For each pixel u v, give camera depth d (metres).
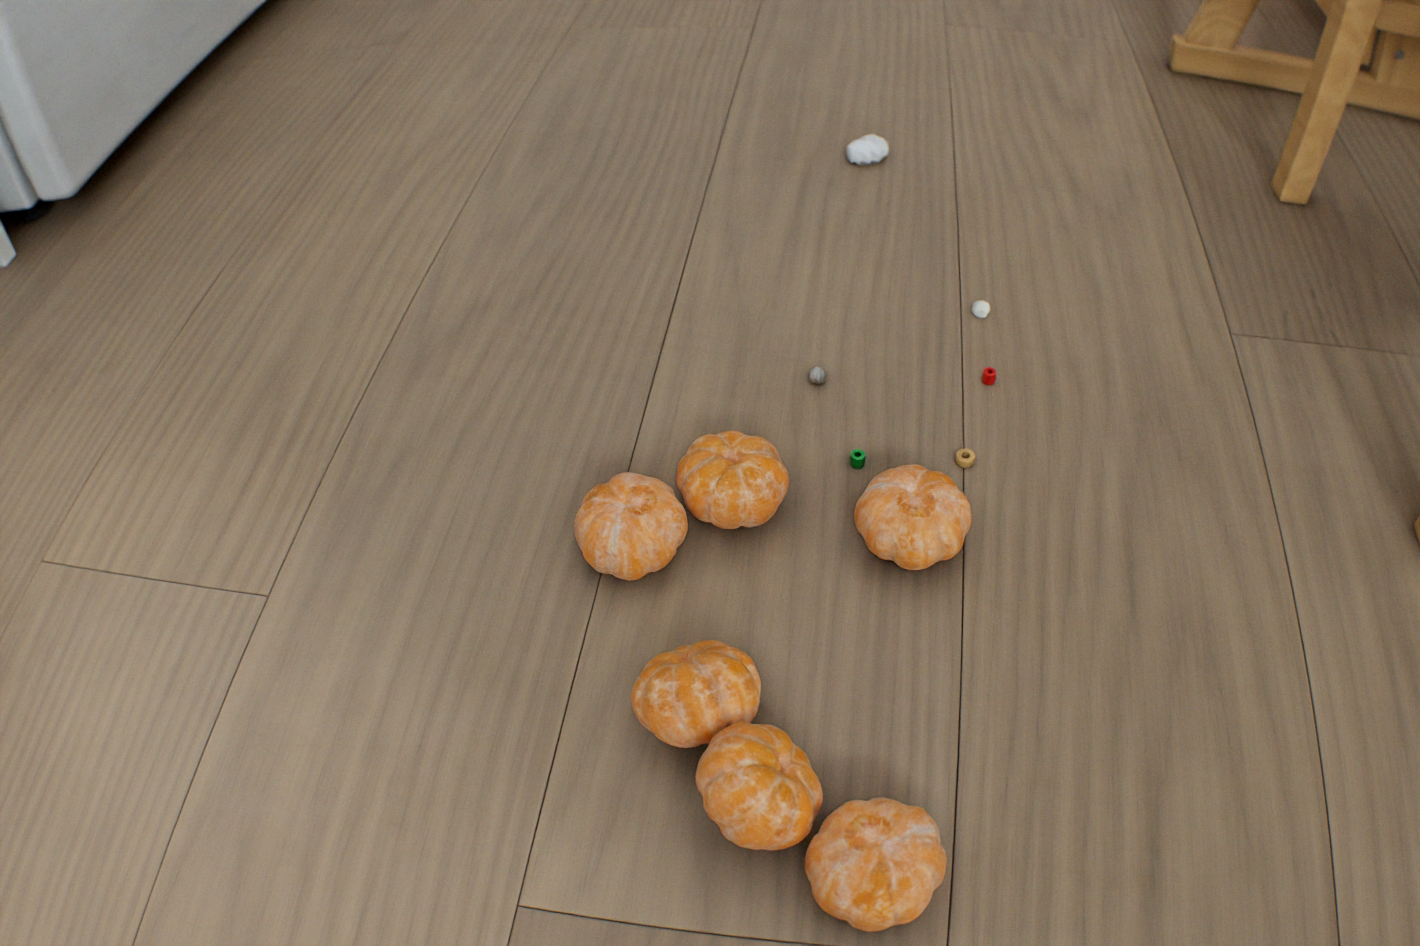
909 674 0.530
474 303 0.750
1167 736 0.492
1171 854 0.450
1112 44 0.980
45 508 0.648
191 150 0.968
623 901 0.460
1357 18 0.649
